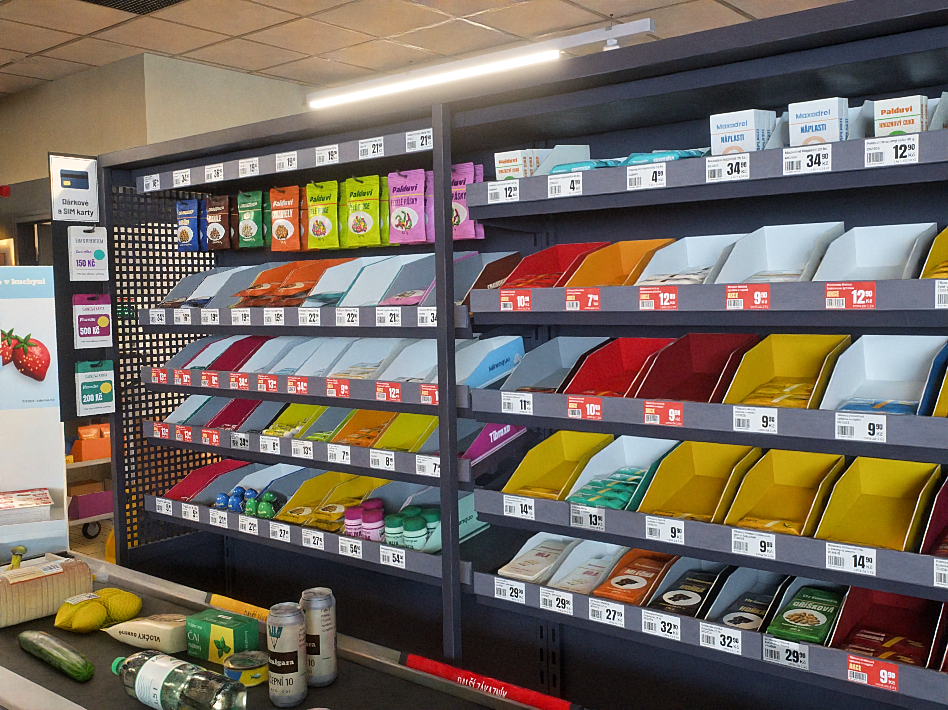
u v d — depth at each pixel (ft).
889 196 5.152
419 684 5.643
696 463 5.896
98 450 18.699
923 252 4.724
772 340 5.507
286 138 6.790
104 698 5.536
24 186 22.517
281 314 7.088
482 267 6.824
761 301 4.746
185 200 8.284
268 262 8.492
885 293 4.373
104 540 19.818
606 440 6.159
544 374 6.337
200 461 8.916
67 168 7.870
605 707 6.514
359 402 6.678
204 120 20.221
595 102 5.278
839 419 4.539
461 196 6.280
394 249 7.505
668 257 5.640
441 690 5.548
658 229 6.039
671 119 5.776
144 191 8.082
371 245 7.020
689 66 4.843
